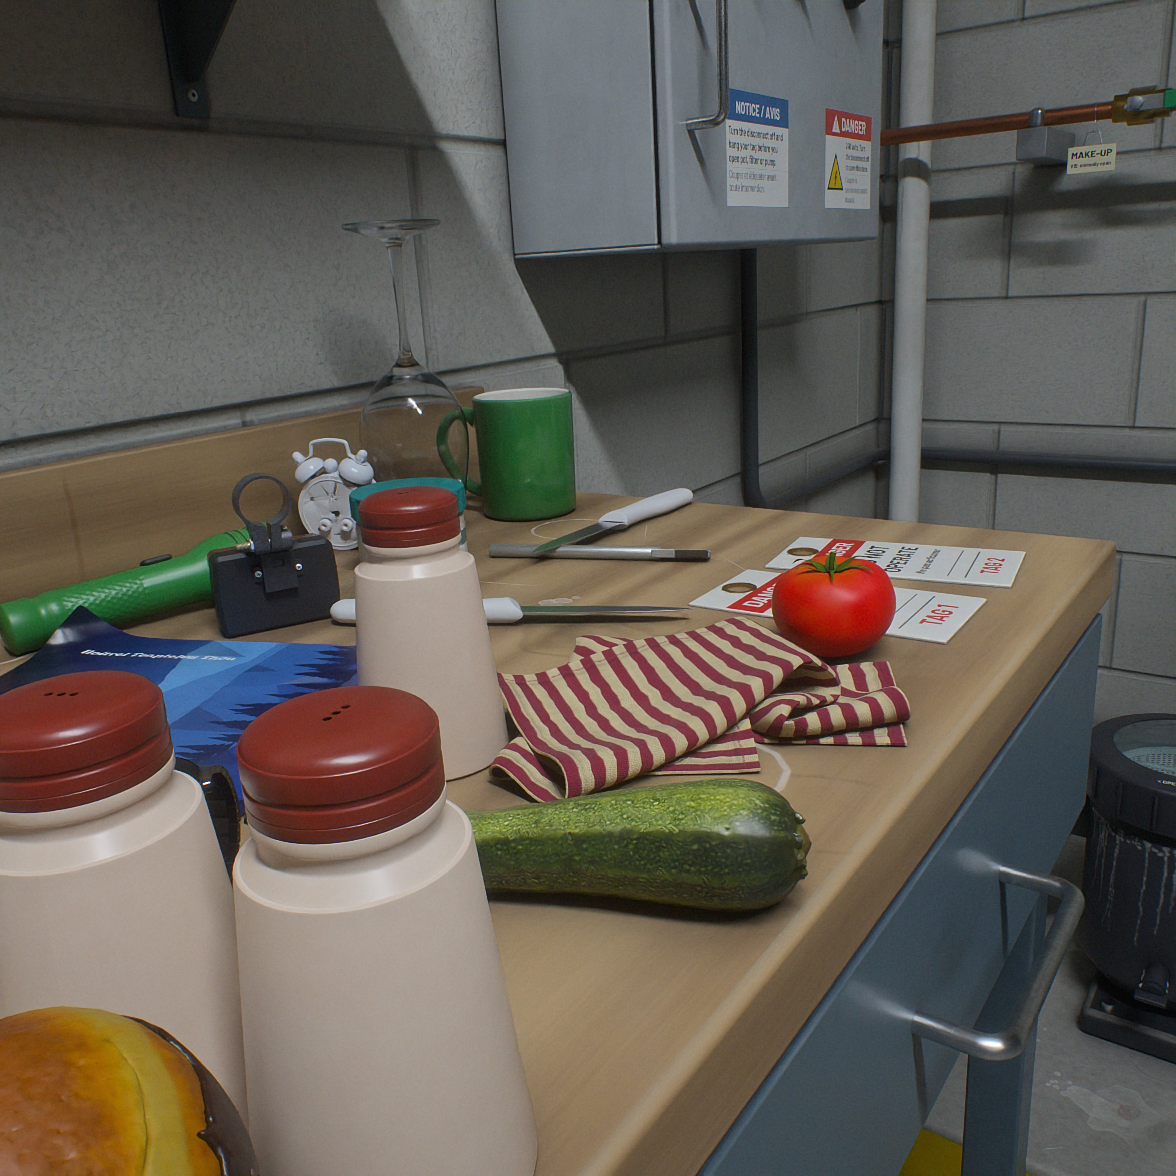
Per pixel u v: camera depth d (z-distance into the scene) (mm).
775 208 1034
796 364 1537
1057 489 1695
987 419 1729
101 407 689
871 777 390
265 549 568
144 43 682
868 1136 394
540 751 395
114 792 209
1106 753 1273
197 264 732
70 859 206
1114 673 1725
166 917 216
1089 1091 1235
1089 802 1337
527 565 698
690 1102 258
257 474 562
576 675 458
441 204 915
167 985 217
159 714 220
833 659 505
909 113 1592
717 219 946
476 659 406
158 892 214
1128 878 1257
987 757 462
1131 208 1529
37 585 645
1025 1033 413
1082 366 1624
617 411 1176
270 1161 204
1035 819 580
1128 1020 1295
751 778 394
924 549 673
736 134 953
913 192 1621
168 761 223
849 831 354
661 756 396
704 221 928
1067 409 1653
